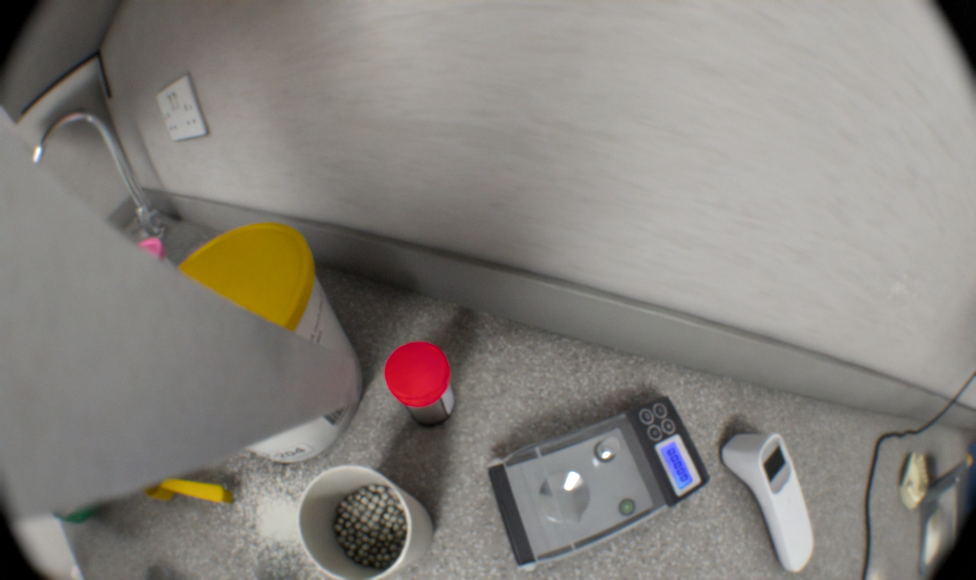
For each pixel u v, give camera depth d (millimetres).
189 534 145
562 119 168
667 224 189
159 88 242
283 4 148
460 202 240
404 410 246
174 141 318
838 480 151
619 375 263
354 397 61
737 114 122
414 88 182
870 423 174
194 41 180
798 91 94
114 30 155
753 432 211
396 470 213
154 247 211
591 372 266
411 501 153
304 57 182
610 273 236
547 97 162
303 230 326
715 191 159
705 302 217
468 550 175
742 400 233
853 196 107
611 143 167
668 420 197
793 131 110
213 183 354
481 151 202
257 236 200
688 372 259
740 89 112
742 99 115
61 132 207
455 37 150
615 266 229
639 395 249
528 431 234
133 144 386
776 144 121
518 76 158
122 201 479
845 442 174
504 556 171
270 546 159
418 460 219
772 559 128
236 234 204
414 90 183
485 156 204
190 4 143
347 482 157
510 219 235
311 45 173
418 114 196
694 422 227
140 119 310
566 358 277
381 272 326
